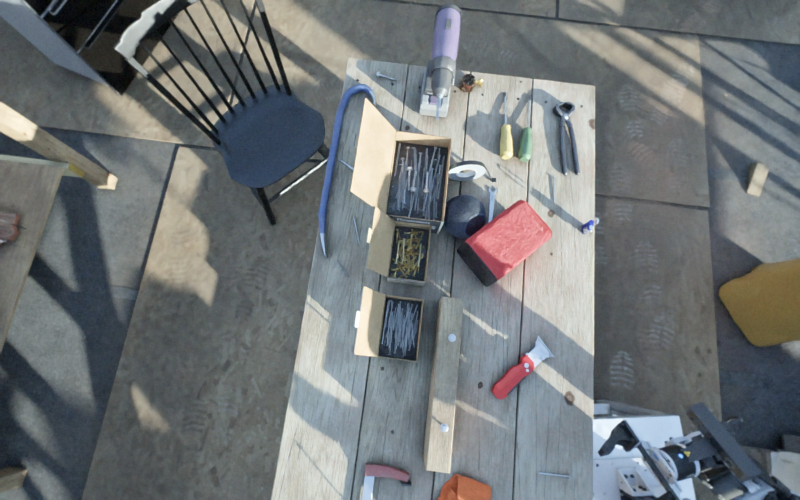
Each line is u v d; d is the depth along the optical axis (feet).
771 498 2.440
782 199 6.492
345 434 3.055
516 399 3.119
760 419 5.703
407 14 7.279
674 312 6.026
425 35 7.176
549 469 3.002
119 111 6.798
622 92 6.911
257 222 6.340
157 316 5.989
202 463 5.519
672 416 4.225
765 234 6.352
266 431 5.618
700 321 5.995
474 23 7.240
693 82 6.965
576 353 3.201
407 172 3.387
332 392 3.126
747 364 5.882
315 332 3.234
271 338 5.918
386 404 3.106
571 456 3.023
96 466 5.507
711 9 7.326
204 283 6.108
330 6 7.319
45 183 5.434
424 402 3.111
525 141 3.529
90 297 6.085
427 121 3.686
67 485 5.479
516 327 3.248
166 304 6.031
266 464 5.518
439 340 2.965
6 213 5.156
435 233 3.426
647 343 5.915
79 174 5.768
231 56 4.656
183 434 5.605
